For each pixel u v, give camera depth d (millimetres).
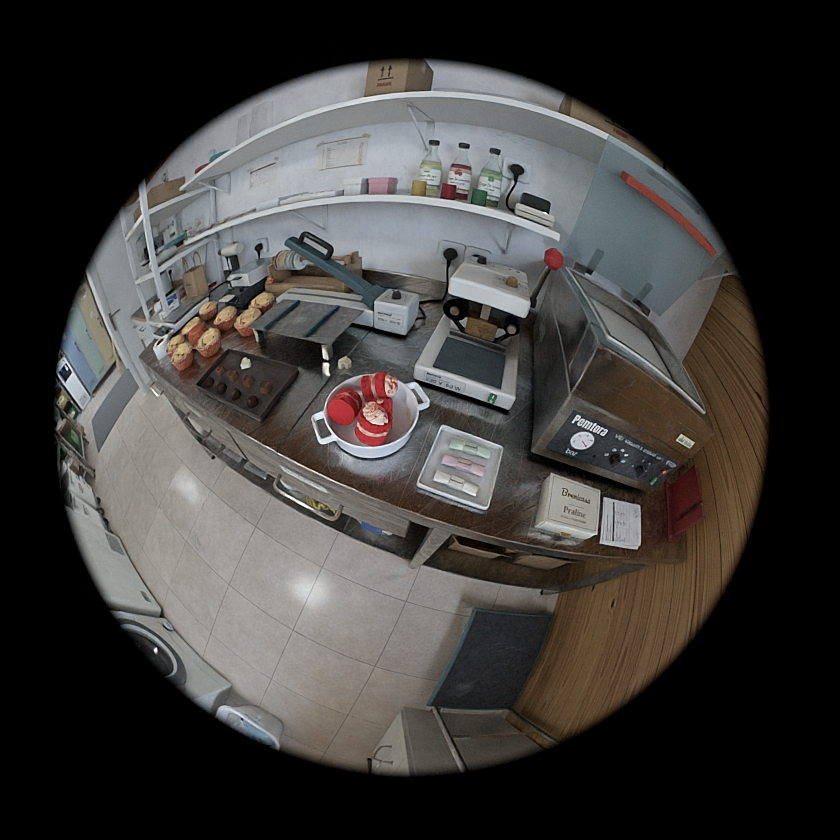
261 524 1136
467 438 480
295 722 363
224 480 1244
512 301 408
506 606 973
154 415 1425
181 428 1404
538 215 365
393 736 328
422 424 497
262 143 295
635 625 319
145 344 1179
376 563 1107
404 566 1109
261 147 330
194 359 577
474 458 456
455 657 699
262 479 1107
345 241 767
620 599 485
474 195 391
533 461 464
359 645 813
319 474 418
